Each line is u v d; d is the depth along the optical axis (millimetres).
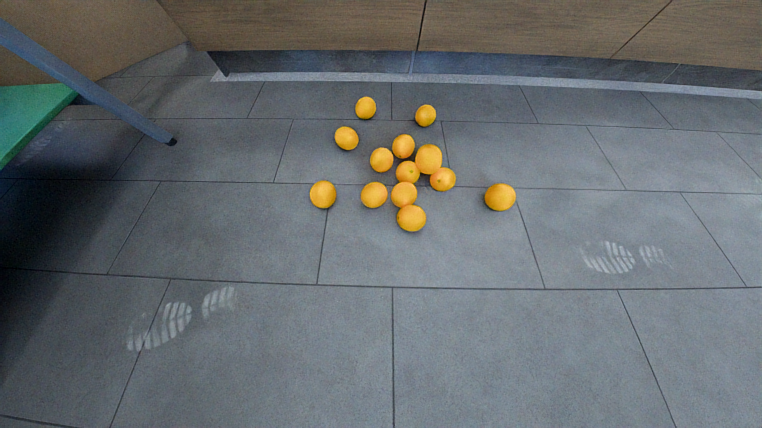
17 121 366
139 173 572
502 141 632
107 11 709
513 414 335
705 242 477
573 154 609
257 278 439
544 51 671
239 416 332
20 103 393
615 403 339
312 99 726
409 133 646
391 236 486
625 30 594
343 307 414
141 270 444
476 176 569
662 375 356
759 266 448
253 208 520
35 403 329
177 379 354
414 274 445
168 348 376
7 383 340
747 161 603
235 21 605
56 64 367
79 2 650
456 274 445
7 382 340
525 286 433
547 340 386
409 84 768
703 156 611
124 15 747
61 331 384
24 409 324
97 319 396
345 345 383
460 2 553
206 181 559
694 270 446
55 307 404
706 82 774
